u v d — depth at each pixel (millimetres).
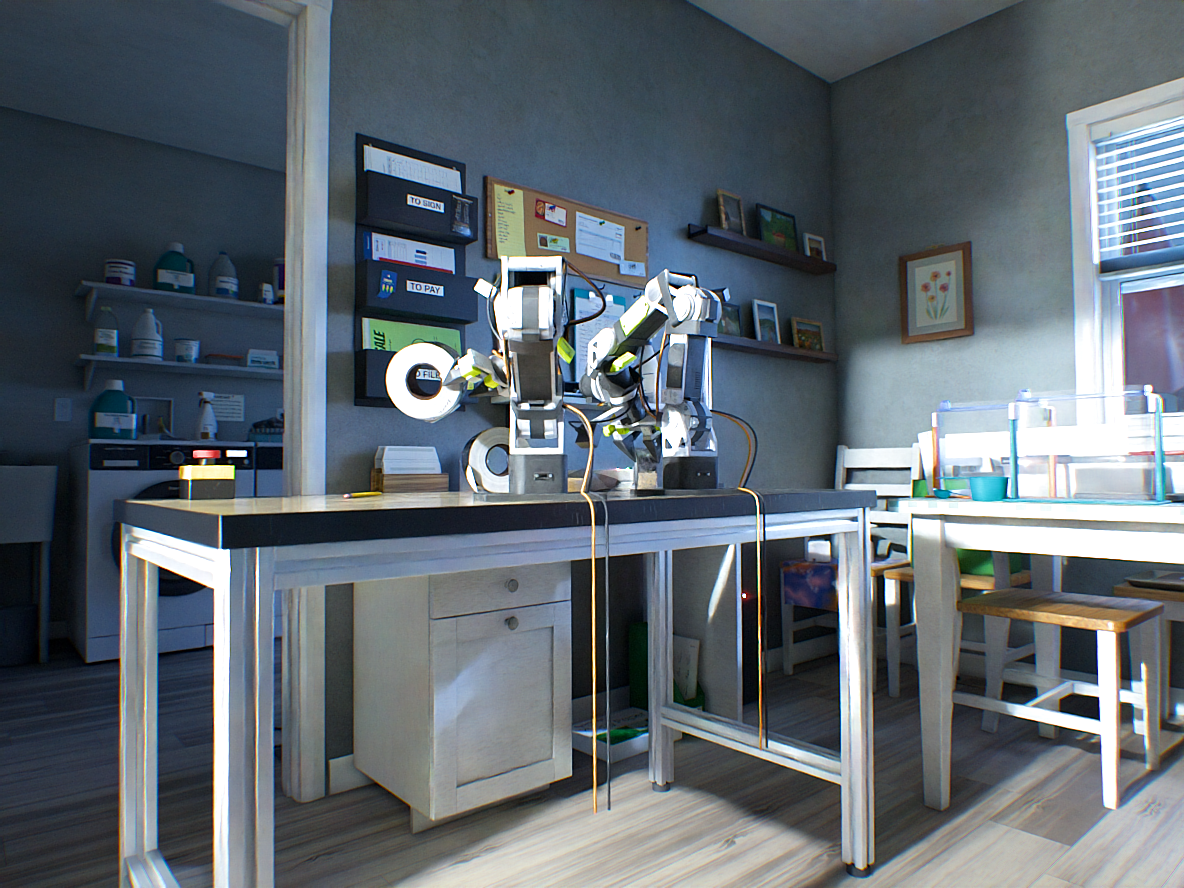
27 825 1768
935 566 1845
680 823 1785
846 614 1567
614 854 1641
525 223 2404
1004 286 2983
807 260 3247
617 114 2694
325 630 1970
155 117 3877
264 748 792
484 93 2335
